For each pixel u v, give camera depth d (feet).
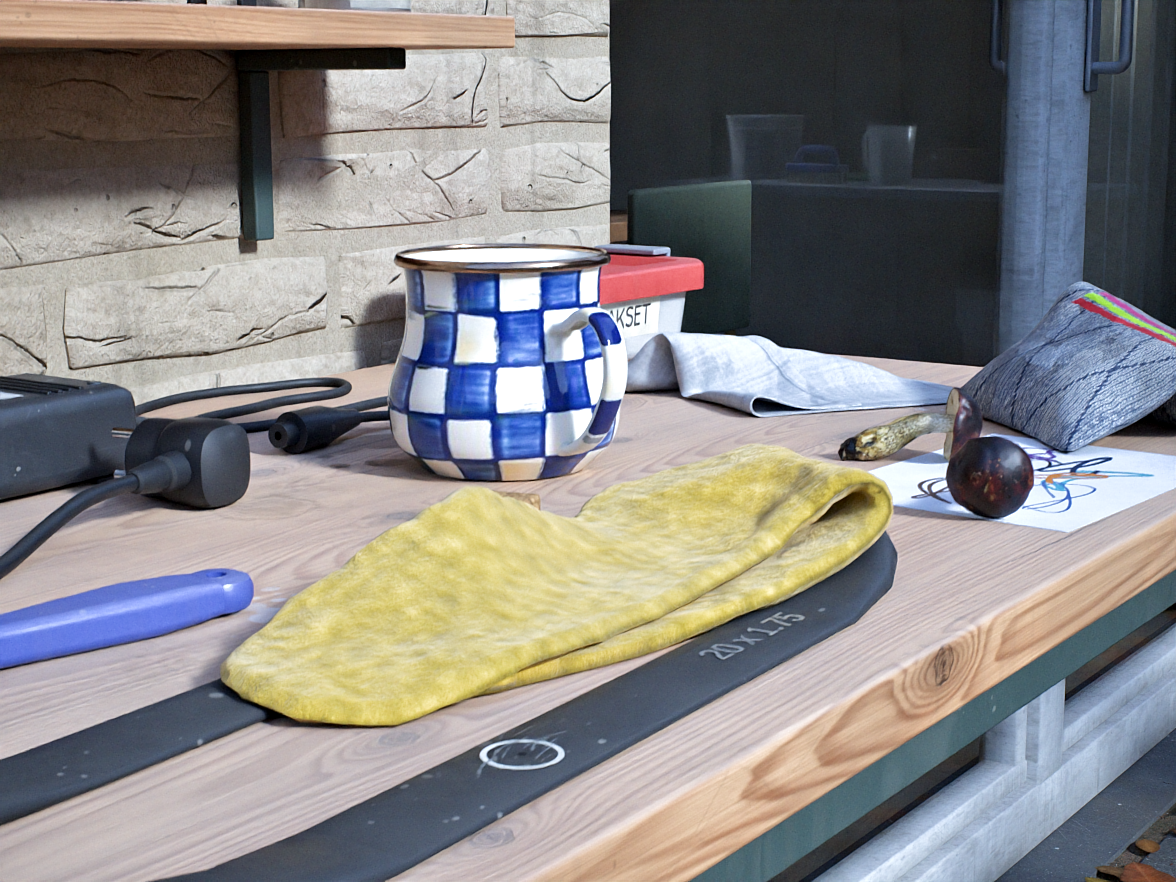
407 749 1.727
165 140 3.620
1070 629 2.354
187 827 1.549
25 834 1.536
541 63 4.549
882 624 2.115
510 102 4.461
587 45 4.706
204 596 2.107
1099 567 2.418
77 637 1.999
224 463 2.673
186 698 1.827
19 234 3.356
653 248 4.282
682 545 2.282
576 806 1.590
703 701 1.825
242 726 1.769
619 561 2.193
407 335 2.902
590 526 2.315
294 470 2.961
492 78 4.412
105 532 2.561
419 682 1.820
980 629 2.121
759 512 2.339
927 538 2.508
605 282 3.896
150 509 2.697
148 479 2.585
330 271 4.031
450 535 2.055
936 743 2.241
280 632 1.936
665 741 1.745
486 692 1.867
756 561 2.198
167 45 3.203
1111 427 3.052
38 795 1.573
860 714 1.890
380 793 1.586
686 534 2.317
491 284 2.789
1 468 2.691
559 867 1.480
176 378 3.701
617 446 3.143
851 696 1.878
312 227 3.966
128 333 3.578
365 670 1.841
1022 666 2.238
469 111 4.343
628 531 2.310
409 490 2.814
